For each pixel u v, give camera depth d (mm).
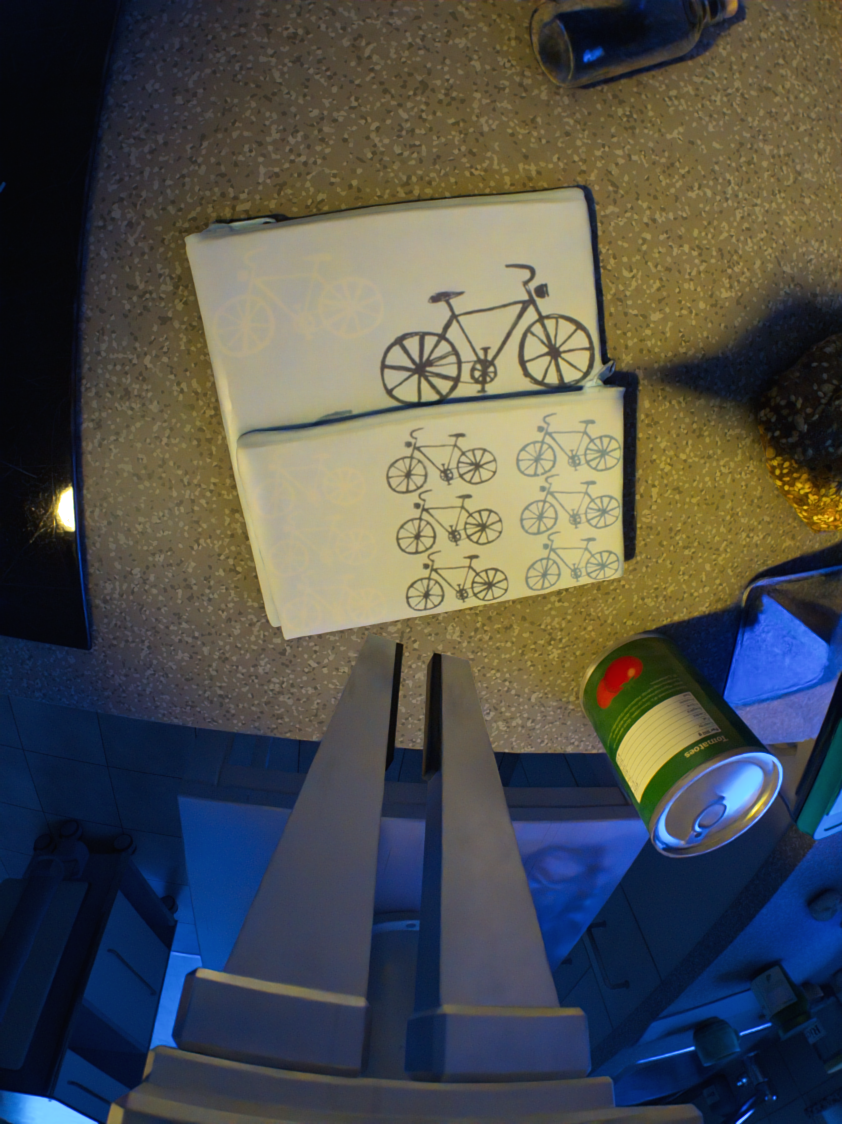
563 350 237
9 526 244
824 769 229
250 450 231
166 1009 2165
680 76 193
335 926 74
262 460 234
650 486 277
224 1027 55
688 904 658
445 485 253
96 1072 961
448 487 253
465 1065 60
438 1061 60
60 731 1386
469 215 207
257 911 71
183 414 239
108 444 240
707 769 213
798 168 213
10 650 278
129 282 212
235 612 282
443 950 75
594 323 233
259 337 219
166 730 1411
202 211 204
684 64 191
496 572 269
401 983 358
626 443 266
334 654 298
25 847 1587
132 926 1383
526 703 325
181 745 1436
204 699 302
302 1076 53
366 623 271
